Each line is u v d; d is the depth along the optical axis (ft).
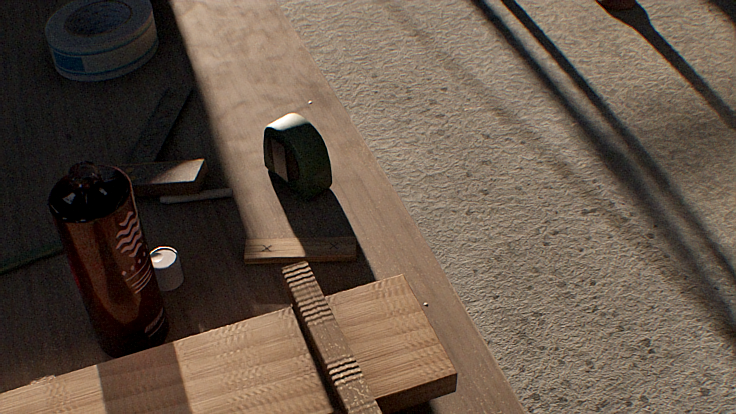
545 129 7.062
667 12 8.094
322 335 2.348
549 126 7.083
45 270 2.869
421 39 7.943
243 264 2.815
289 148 2.859
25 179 3.158
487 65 7.640
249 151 3.144
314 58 7.860
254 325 2.472
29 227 3.000
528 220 6.448
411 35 7.993
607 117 7.119
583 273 6.104
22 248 2.940
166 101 3.343
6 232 2.996
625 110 7.166
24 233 2.984
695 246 6.187
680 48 7.705
